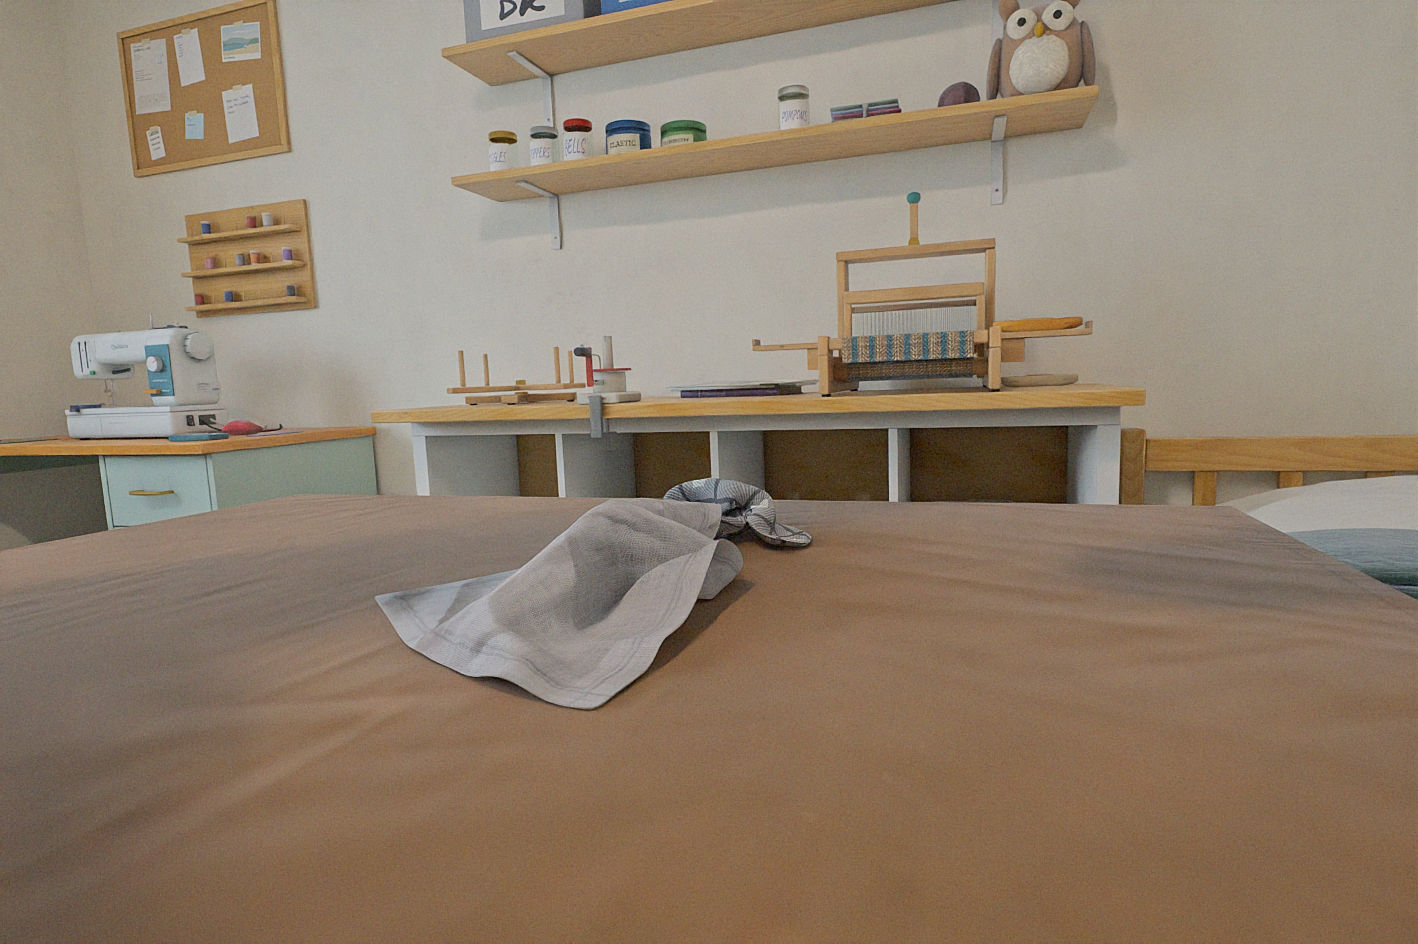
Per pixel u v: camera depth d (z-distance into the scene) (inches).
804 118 66.09
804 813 7.03
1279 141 59.99
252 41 88.94
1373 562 32.78
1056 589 13.76
